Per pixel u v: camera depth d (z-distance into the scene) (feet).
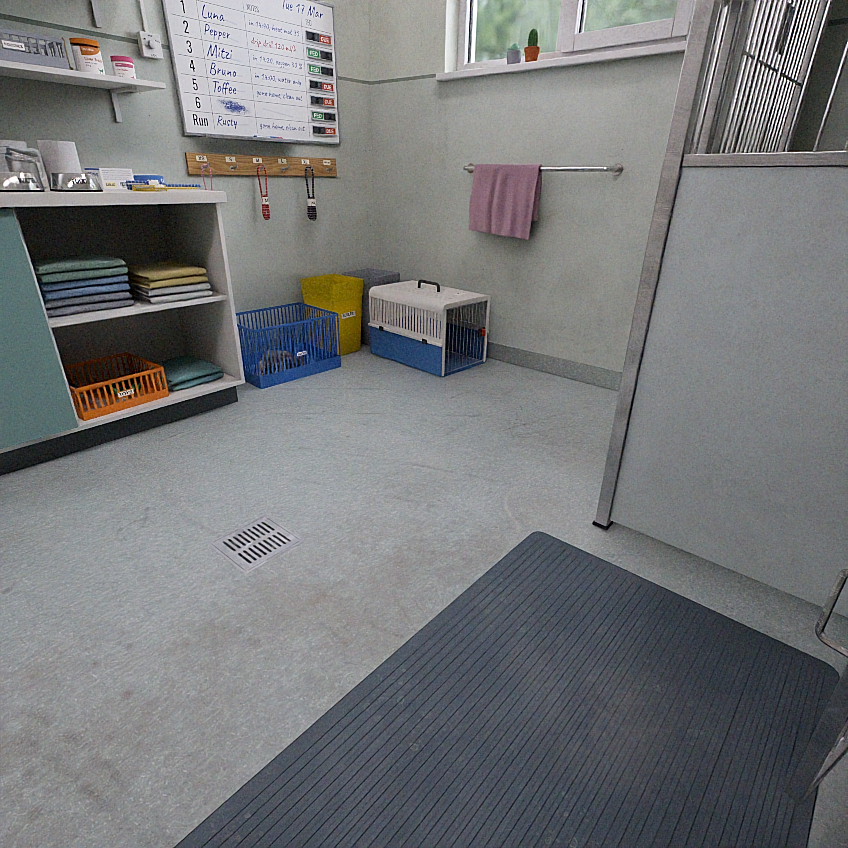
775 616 4.418
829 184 3.535
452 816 3.004
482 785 3.159
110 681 3.775
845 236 3.564
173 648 4.032
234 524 5.430
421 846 2.877
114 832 2.939
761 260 3.897
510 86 8.495
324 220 10.345
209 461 6.587
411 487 6.108
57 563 4.877
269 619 4.296
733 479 4.507
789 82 5.757
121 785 3.154
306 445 7.003
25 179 5.507
